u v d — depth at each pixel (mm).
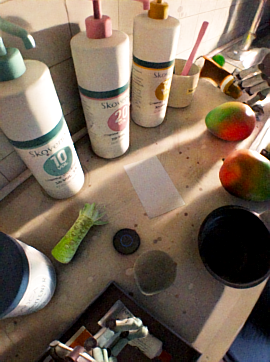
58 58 288
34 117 204
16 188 375
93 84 265
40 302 245
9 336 245
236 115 397
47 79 194
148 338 239
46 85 195
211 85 587
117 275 307
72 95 363
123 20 328
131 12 328
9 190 363
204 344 256
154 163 419
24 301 201
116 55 236
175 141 455
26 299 204
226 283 247
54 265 308
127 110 341
